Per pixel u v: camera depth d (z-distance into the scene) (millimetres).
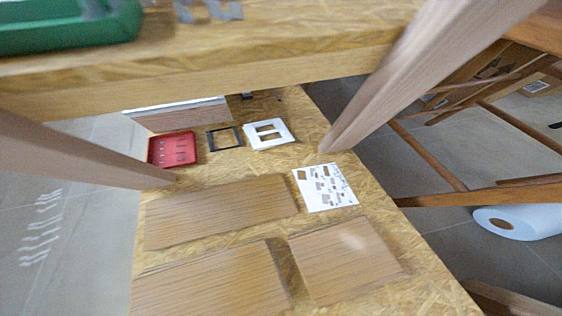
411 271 267
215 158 407
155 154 417
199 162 402
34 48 126
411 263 273
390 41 156
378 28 142
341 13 166
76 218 486
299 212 326
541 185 223
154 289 246
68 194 531
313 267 256
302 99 532
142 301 238
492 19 124
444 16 119
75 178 230
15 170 178
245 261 263
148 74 135
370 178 364
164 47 131
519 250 409
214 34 144
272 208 321
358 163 387
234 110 510
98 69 123
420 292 252
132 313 231
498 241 421
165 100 165
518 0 113
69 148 175
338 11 170
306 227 310
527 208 387
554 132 621
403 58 154
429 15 126
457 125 655
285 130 439
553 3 218
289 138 422
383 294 252
